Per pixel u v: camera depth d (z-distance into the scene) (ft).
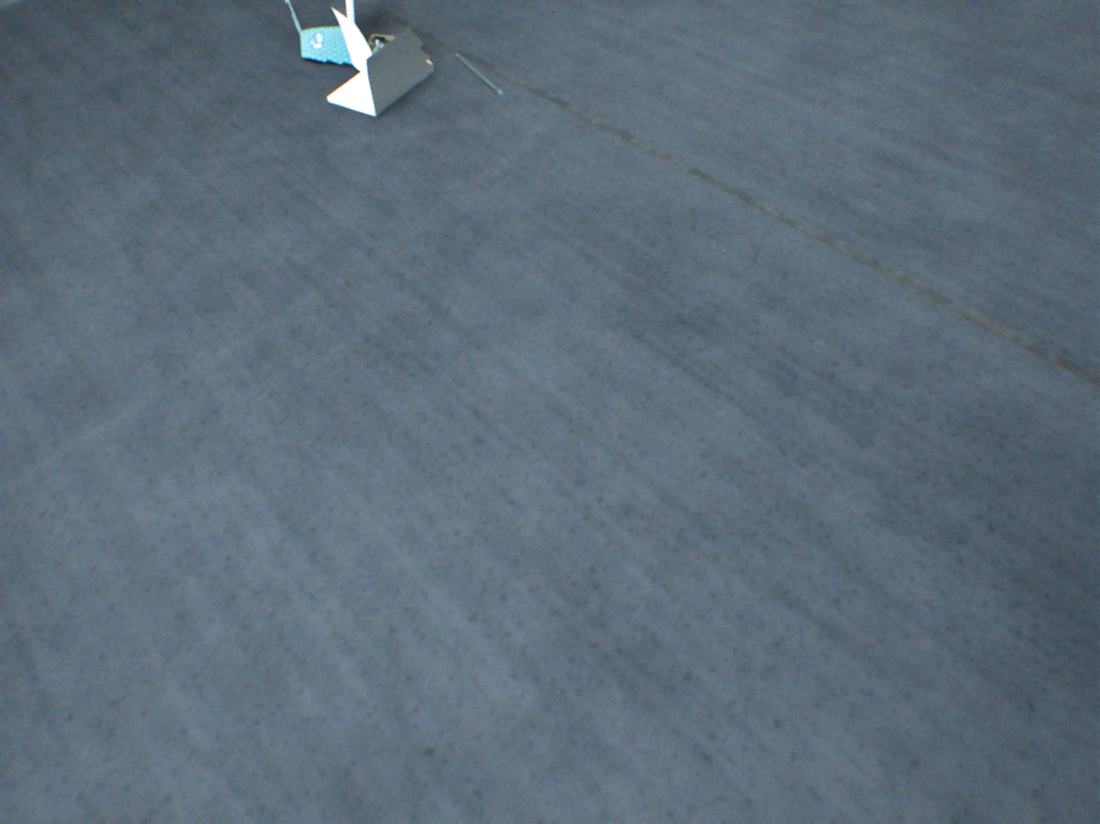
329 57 2.775
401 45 2.462
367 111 2.522
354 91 2.601
